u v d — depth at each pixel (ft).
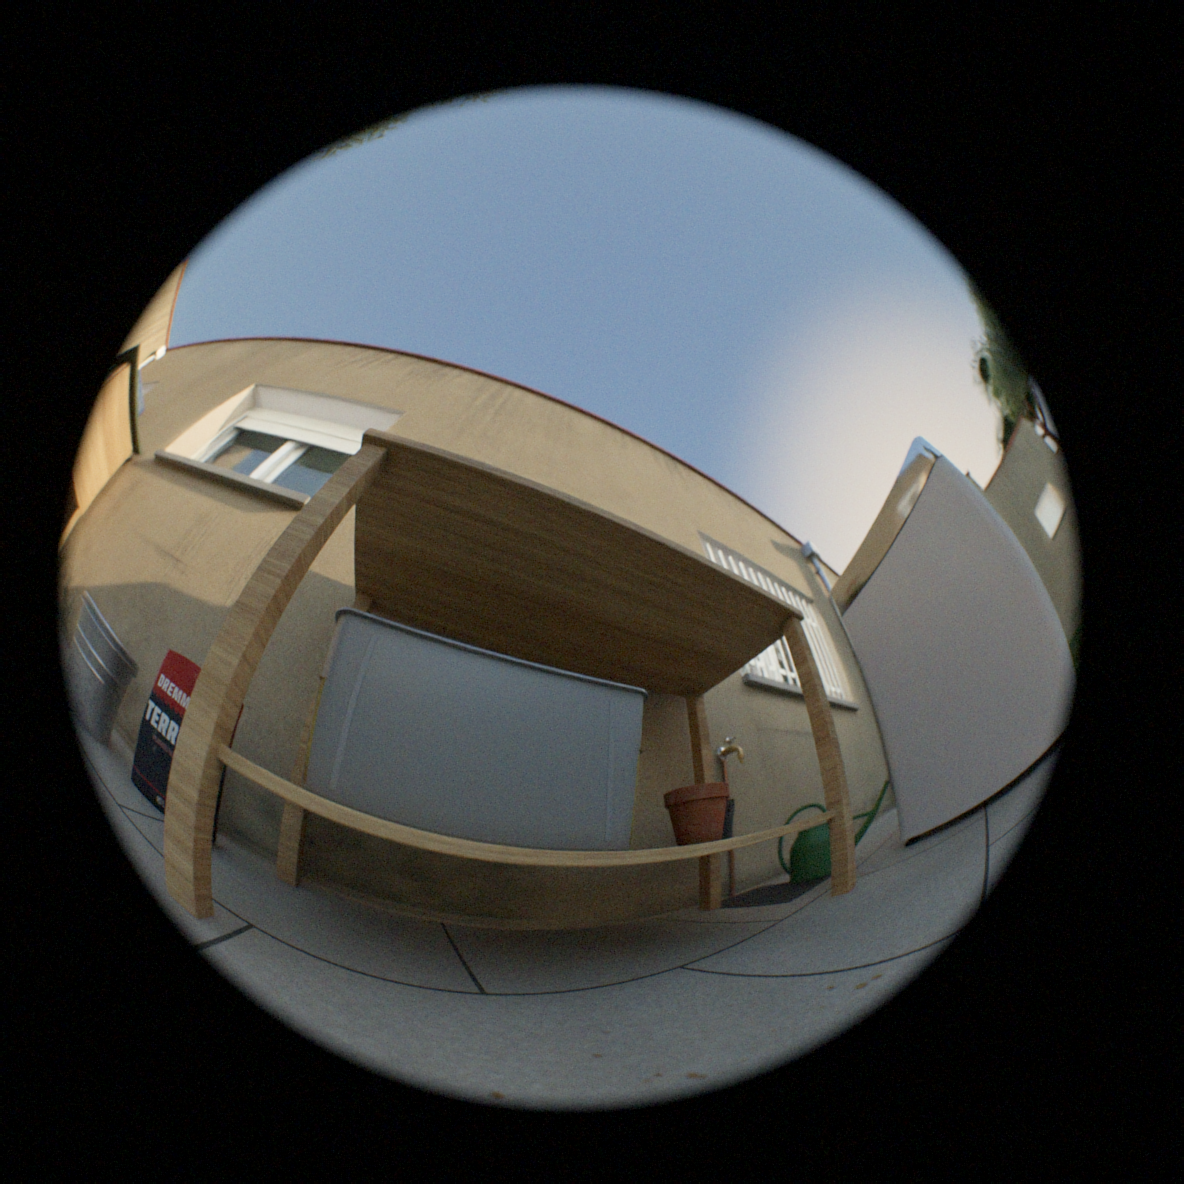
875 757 5.781
